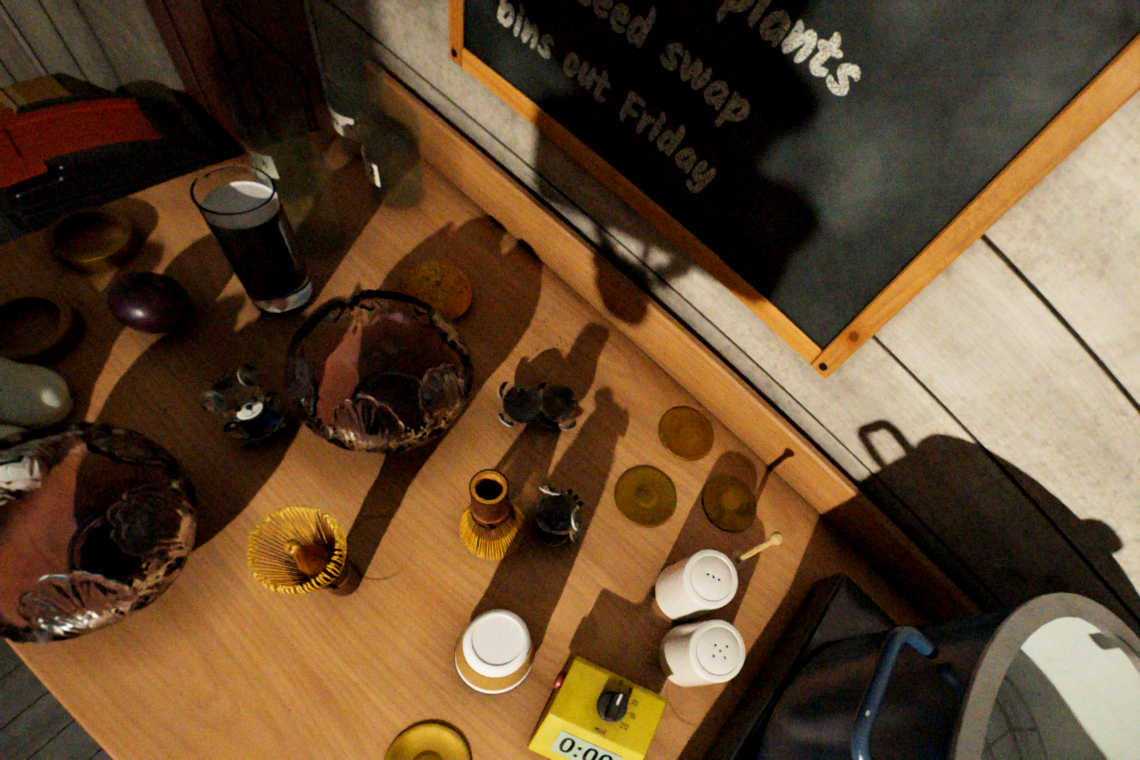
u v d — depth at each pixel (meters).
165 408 0.357
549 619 0.430
